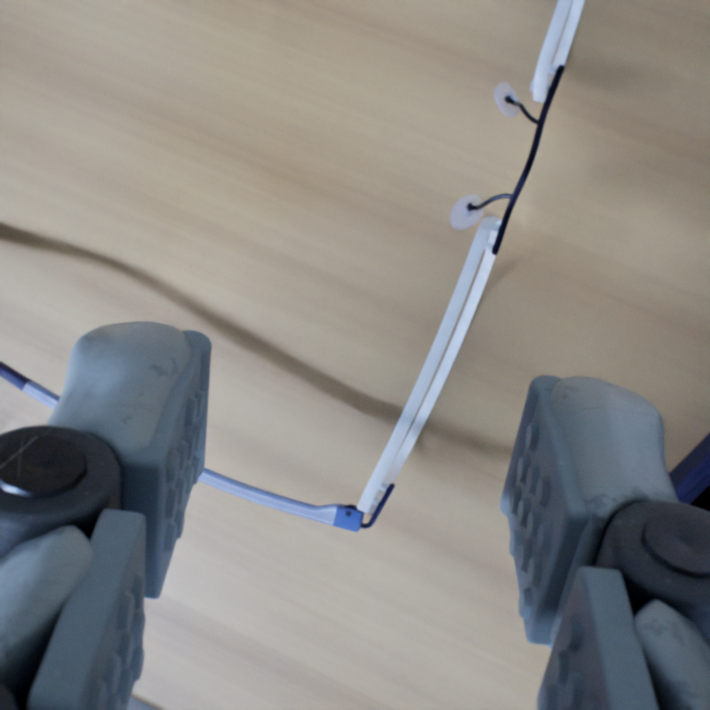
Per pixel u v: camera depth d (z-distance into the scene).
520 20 0.212
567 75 0.211
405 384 0.220
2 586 0.079
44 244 0.235
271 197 0.224
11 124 0.236
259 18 0.224
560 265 0.212
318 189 0.222
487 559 0.217
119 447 0.092
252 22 0.224
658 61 0.207
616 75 0.209
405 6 0.217
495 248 0.184
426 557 0.220
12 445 0.089
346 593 0.223
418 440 0.219
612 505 0.094
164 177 0.229
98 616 0.077
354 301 0.221
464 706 0.219
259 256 0.225
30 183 0.236
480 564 0.217
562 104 0.211
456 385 0.217
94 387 0.100
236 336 0.227
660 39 0.207
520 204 0.214
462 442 0.217
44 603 0.077
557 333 0.213
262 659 0.228
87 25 0.232
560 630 0.092
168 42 0.228
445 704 0.220
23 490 0.085
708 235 0.206
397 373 0.220
